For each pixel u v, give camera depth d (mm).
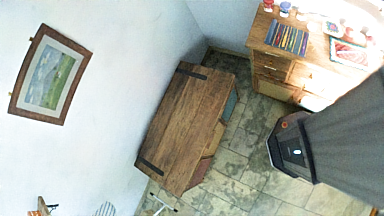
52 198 724
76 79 707
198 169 1207
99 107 907
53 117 652
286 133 788
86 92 798
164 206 1583
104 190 1143
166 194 1657
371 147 158
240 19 1132
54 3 468
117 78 953
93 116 888
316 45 658
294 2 714
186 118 1182
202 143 1093
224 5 1055
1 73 373
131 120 1189
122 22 823
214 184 1499
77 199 912
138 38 971
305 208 1101
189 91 1223
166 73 1351
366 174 171
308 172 507
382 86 118
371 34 469
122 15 802
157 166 1181
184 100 1222
